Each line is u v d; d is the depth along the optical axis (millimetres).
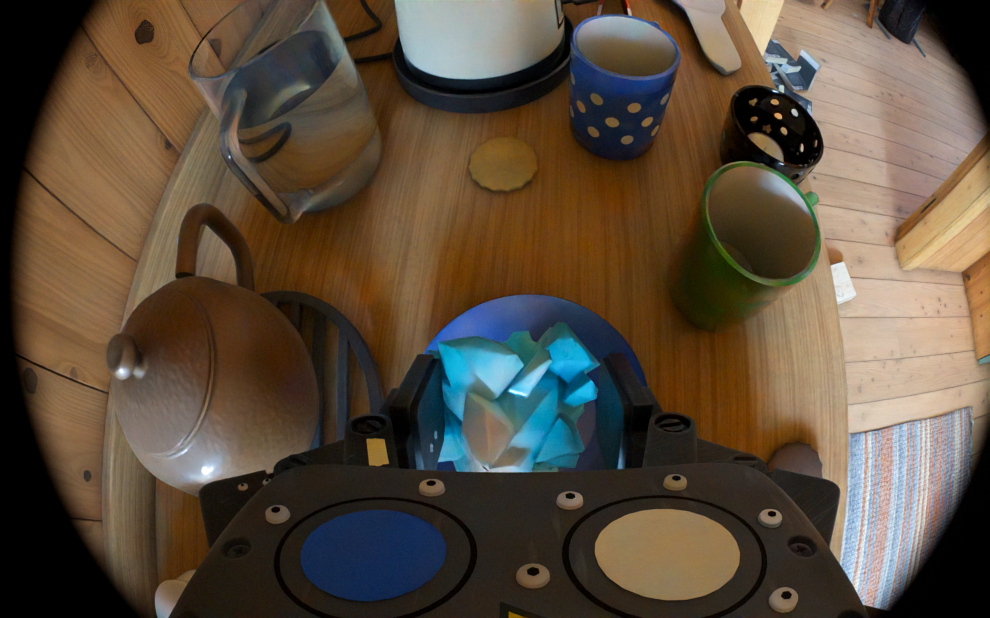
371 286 328
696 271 253
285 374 208
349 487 68
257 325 203
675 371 291
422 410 118
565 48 394
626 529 56
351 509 62
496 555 52
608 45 326
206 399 165
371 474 74
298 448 212
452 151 372
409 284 327
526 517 61
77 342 212
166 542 248
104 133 225
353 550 51
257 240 353
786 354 287
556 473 76
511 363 139
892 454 973
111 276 254
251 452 181
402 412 110
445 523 59
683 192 344
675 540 52
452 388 144
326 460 96
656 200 342
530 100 384
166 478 160
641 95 283
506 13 308
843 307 1192
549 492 69
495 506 64
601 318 287
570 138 370
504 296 298
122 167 255
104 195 238
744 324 283
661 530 55
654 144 364
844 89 1581
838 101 1547
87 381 219
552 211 343
